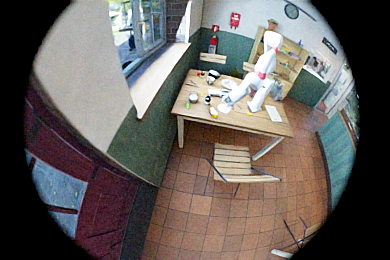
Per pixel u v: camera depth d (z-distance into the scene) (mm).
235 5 1381
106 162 652
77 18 106
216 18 1693
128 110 460
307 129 1912
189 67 1713
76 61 165
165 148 1241
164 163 1307
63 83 147
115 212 726
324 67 2423
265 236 808
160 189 1222
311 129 1921
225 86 1201
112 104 350
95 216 468
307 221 755
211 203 1152
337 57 1017
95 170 537
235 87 714
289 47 1631
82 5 94
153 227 927
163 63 863
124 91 403
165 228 937
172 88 1065
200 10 1440
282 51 1610
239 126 925
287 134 887
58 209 199
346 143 818
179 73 1194
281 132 897
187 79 1258
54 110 198
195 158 1495
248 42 1919
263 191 1213
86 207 403
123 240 728
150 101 593
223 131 1774
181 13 943
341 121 1027
